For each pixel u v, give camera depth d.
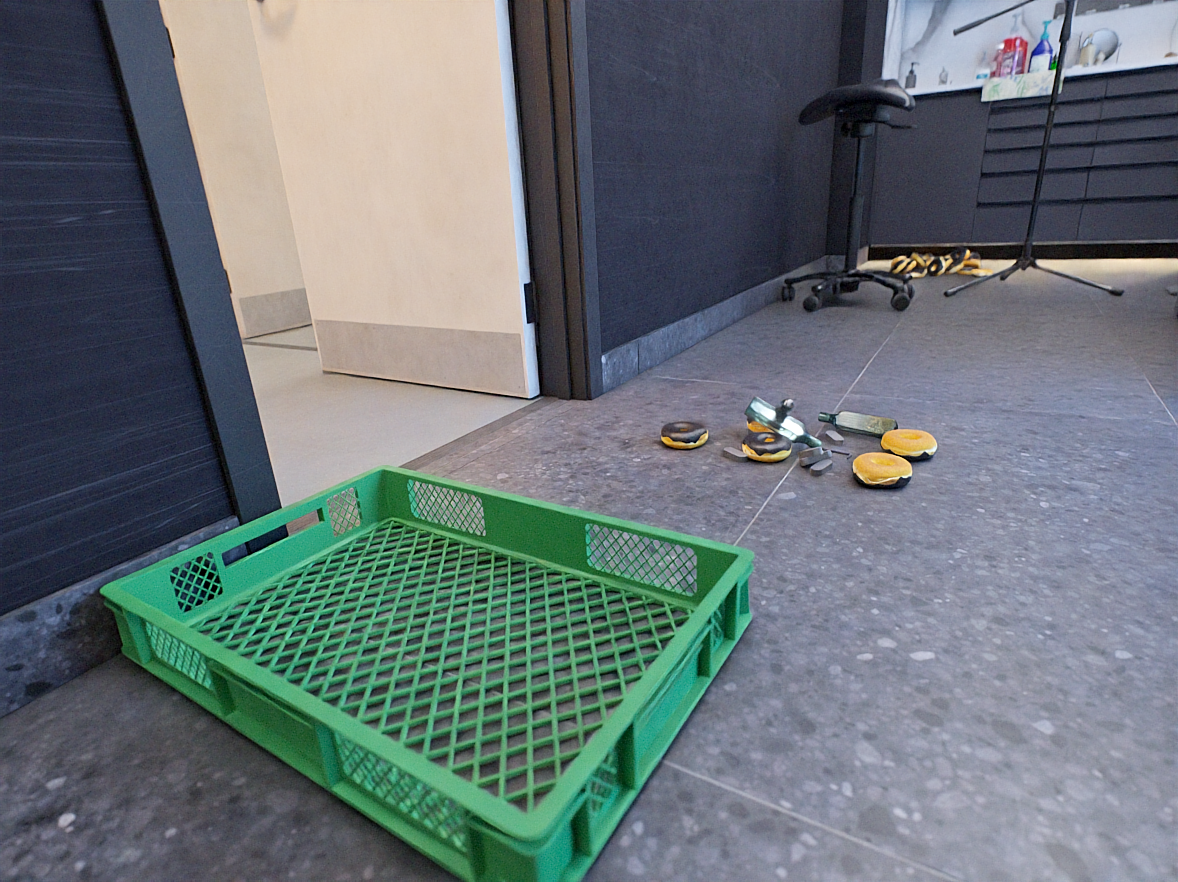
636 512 1.034
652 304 1.872
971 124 3.656
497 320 1.621
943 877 0.466
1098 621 0.720
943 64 4.097
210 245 0.786
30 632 0.685
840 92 2.394
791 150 2.838
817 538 0.925
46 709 0.683
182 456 0.804
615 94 1.546
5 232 0.632
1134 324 2.079
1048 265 3.524
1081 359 1.727
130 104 0.695
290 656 0.743
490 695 0.665
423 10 1.446
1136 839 0.484
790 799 0.532
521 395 1.659
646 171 1.731
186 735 0.637
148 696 0.693
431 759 0.592
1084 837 0.488
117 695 0.697
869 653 0.692
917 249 4.043
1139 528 0.901
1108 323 2.115
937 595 0.782
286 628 0.782
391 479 1.022
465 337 1.697
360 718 0.634
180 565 0.810
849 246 2.661
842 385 1.626
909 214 3.951
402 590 0.859
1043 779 0.536
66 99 0.658
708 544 0.744
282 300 2.860
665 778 0.558
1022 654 0.678
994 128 3.610
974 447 1.205
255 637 0.770
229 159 2.581
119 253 0.717
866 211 3.957
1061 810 0.509
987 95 3.555
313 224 1.879
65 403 0.693
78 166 0.674
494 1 1.347
